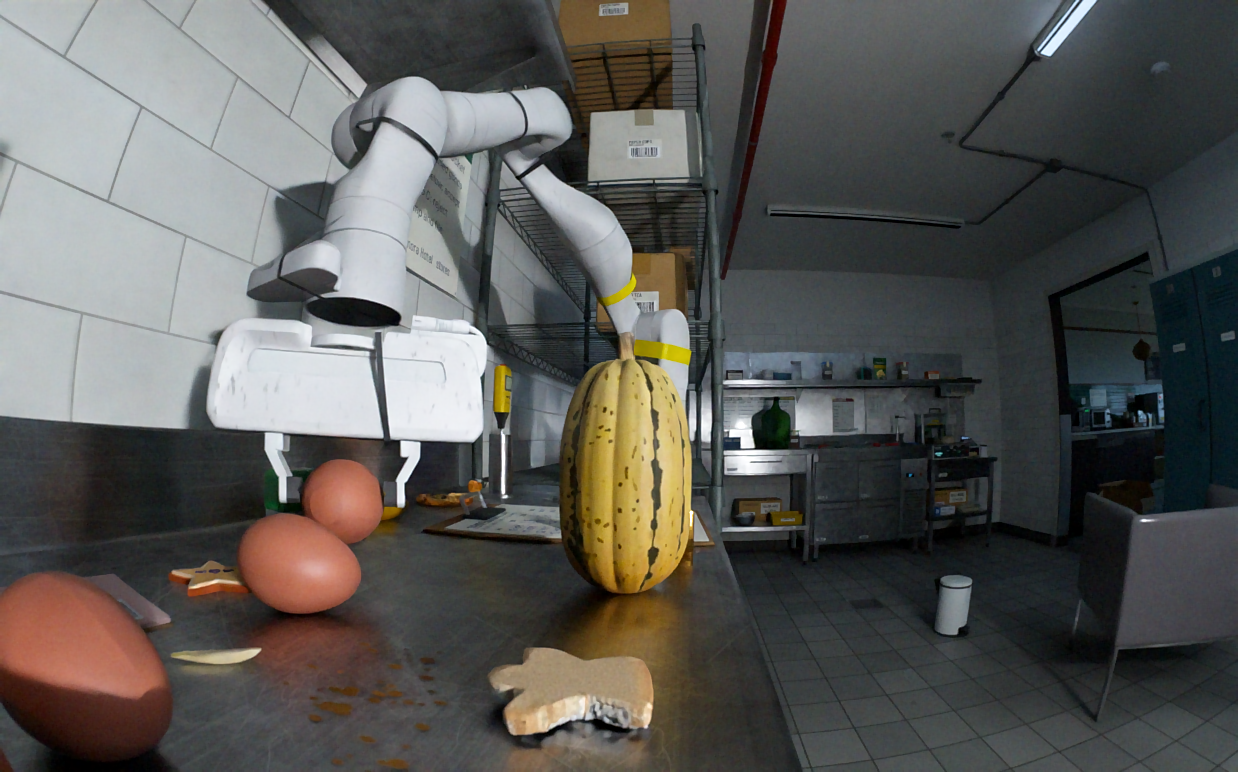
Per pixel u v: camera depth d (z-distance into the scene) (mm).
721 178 2696
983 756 915
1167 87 1007
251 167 422
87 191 224
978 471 3330
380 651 200
